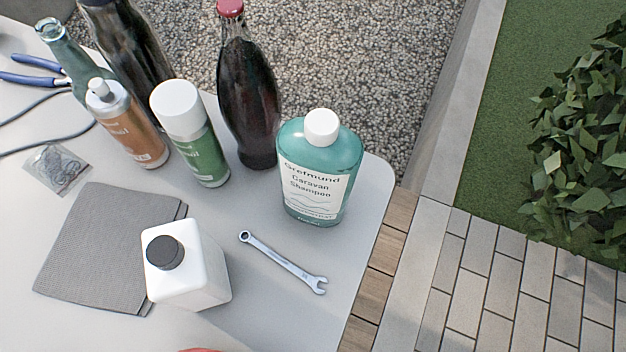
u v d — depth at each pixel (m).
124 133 0.443
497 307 1.133
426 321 1.110
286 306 0.461
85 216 0.498
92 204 0.505
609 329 1.114
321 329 0.450
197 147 0.417
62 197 0.515
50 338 0.437
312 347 0.441
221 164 0.485
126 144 0.466
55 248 0.478
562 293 1.157
